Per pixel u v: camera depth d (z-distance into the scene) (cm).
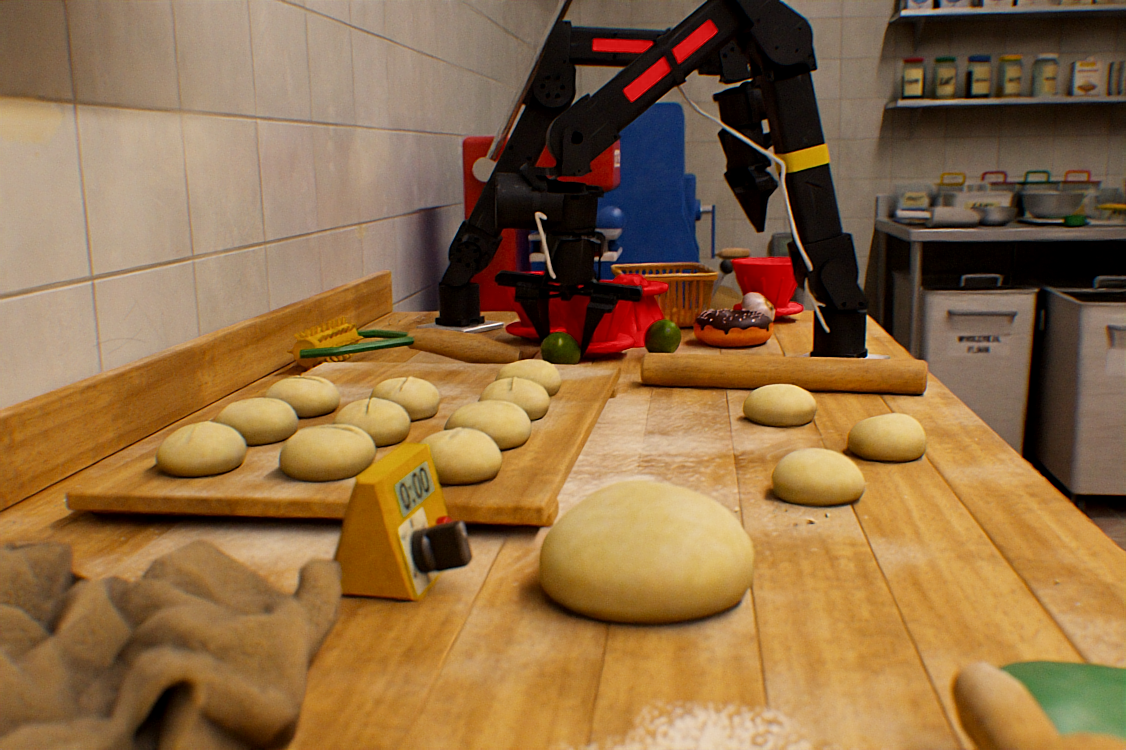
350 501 63.0
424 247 216.7
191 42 116.2
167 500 75.8
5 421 81.2
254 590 58.1
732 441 97.9
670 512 60.3
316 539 73.8
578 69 431.7
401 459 66.2
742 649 56.4
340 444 78.1
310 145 152.3
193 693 39.0
